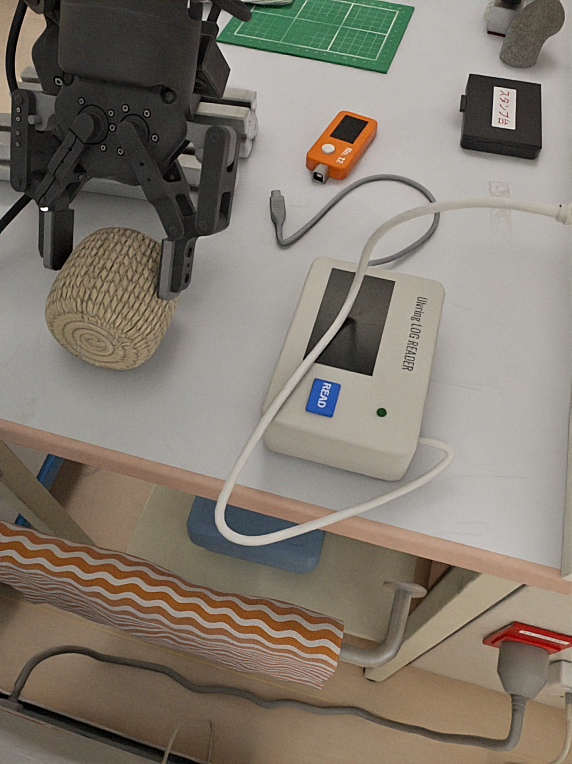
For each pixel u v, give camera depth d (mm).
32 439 395
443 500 367
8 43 422
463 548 353
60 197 376
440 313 385
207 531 828
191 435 391
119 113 337
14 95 350
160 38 305
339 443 343
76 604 537
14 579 514
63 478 1232
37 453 1033
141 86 316
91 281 357
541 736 990
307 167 518
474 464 379
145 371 415
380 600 896
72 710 1014
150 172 338
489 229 483
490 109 538
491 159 526
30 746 432
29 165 367
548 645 655
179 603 424
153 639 551
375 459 348
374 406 350
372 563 924
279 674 562
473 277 457
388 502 367
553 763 734
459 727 999
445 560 368
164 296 370
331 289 393
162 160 343
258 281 456
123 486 1223
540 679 646
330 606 892
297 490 371
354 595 900
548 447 385
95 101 339
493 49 615
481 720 1004
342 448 348
